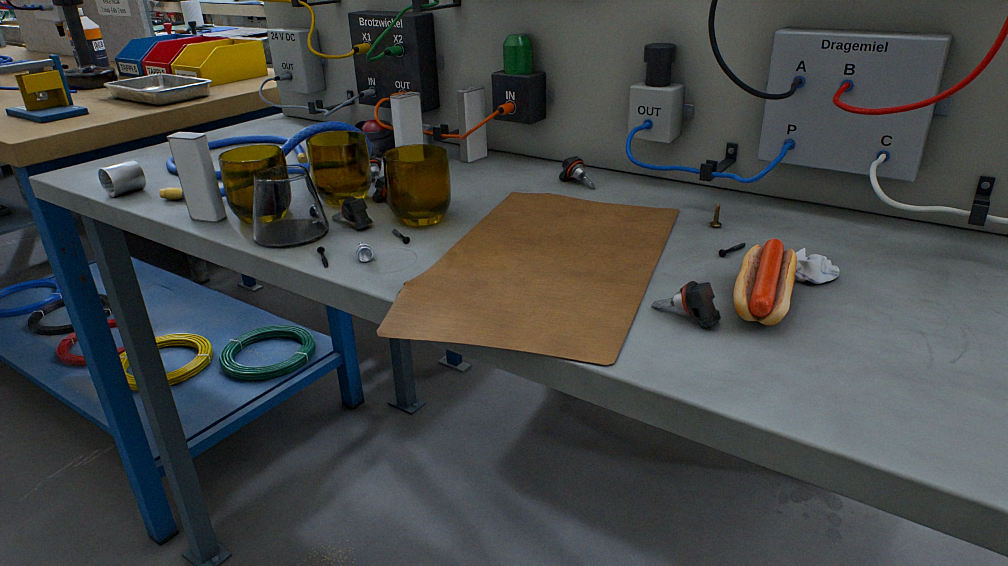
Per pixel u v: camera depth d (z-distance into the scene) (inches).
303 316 94.20
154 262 111.92
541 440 69.55
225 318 79.74
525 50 38.54
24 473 67.43
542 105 40.20
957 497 16.57
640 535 58.21
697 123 35.77
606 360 21.96
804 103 30.78
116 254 44.74
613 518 59.99
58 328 77.41
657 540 57.67
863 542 56.85
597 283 26.94
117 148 48.49
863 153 30.18
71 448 70.62
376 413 74.34
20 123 46.69
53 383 68.77
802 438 18.49
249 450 69.51
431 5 38.38
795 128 31.41
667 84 34.80
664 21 34.73
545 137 41.52
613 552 56.69
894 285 26.16
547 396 76.17
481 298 26.11
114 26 68.73
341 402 76.31
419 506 61.94
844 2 29.93
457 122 45.01
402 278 27.96
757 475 64.19
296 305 97.13
